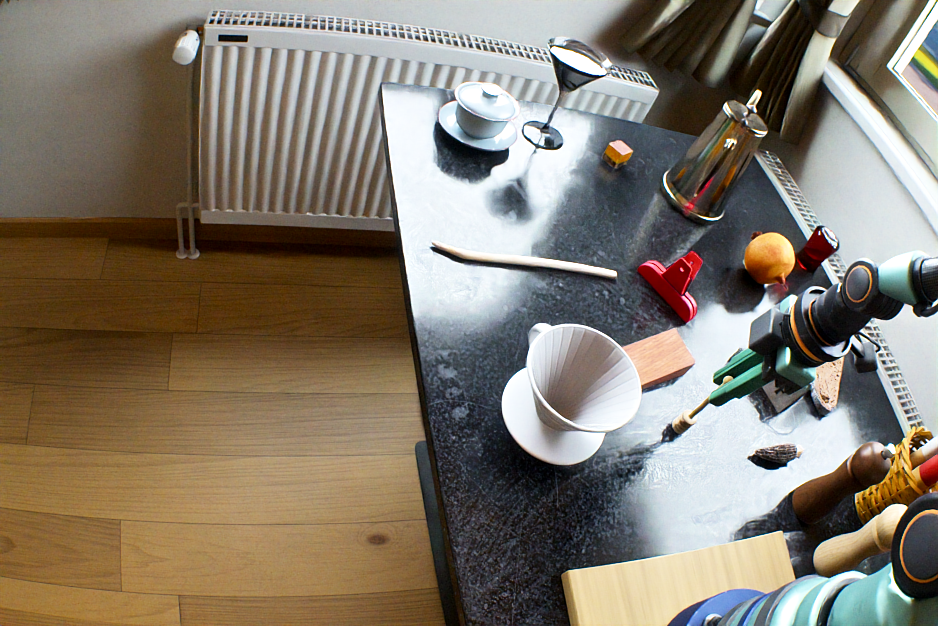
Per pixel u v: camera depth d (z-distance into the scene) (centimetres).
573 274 80.5
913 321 101.3
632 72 135.2
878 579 33.5
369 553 122.9
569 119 104.1
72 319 130.0
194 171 139.3
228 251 157.8
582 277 80.7
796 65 118.5
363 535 125.0
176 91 119.5
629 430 68.2
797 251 103.8
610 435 67.0
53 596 91.7
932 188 99.2
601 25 128.3
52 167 124.2
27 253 135.0
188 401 129.6
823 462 74.4
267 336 146.6
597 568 54.9
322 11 113.4
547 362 59.9
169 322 139.6
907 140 113.6
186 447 123.1
